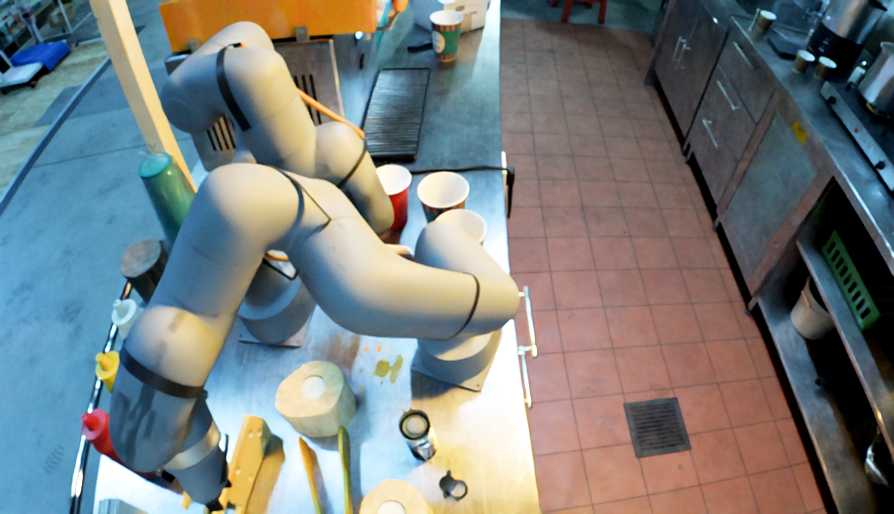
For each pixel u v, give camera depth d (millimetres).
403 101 1044
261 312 623
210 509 396
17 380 957
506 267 905
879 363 1671
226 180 282
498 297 526
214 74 326
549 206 2270
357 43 839
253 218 302
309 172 453
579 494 1629
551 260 2107
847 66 2002
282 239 344
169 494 500
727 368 2096
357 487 623
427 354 696
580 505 1610
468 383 759
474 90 1163
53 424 984
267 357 662
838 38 1883
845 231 1838
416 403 719
